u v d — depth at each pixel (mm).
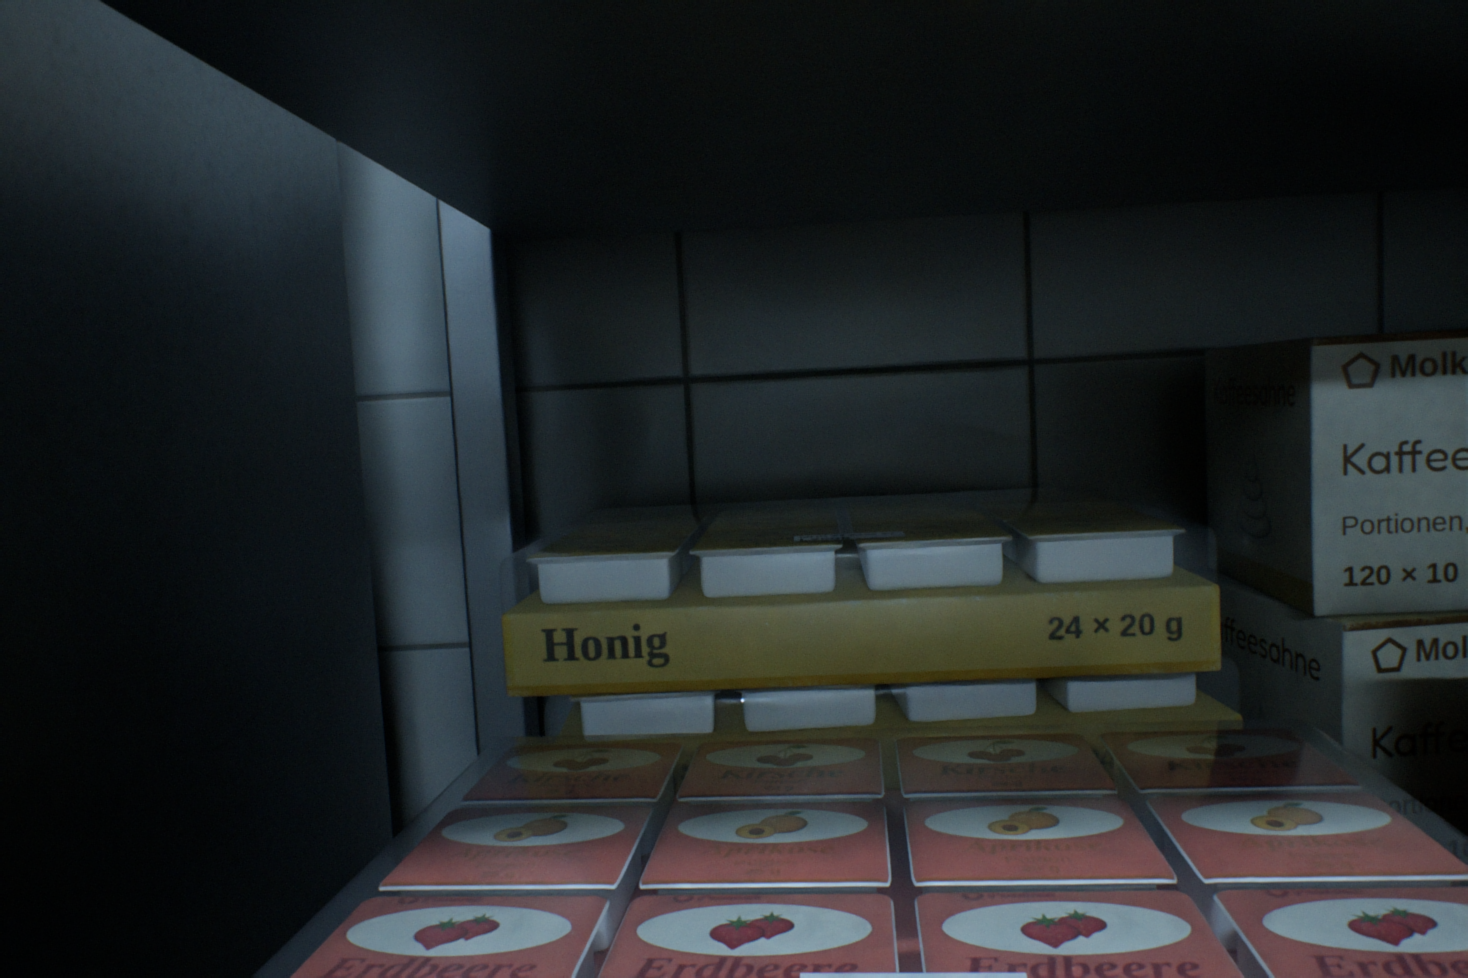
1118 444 636
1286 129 430
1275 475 464
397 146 382
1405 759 426
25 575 320
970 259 630
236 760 435
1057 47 309
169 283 405
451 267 589
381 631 657
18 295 323
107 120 371
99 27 369
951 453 639
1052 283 630
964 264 630
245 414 458
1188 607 381
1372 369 423
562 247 636
